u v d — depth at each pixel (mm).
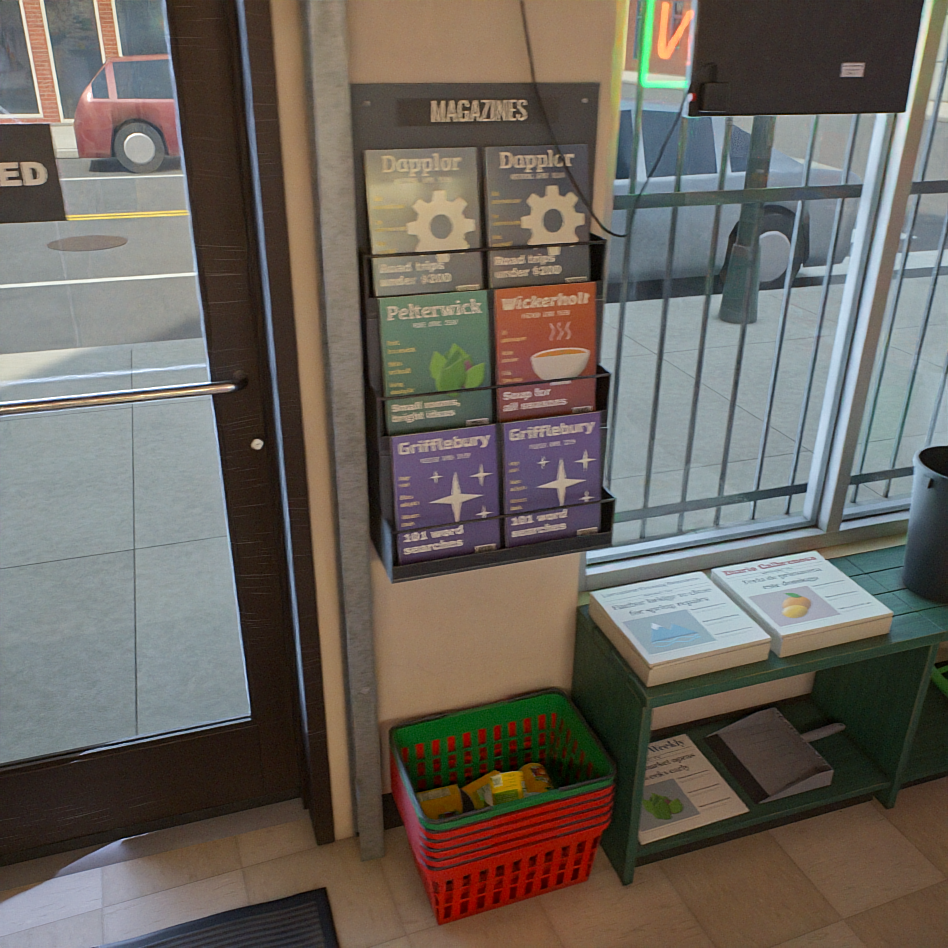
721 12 1656
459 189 1647
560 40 1618
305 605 1925
